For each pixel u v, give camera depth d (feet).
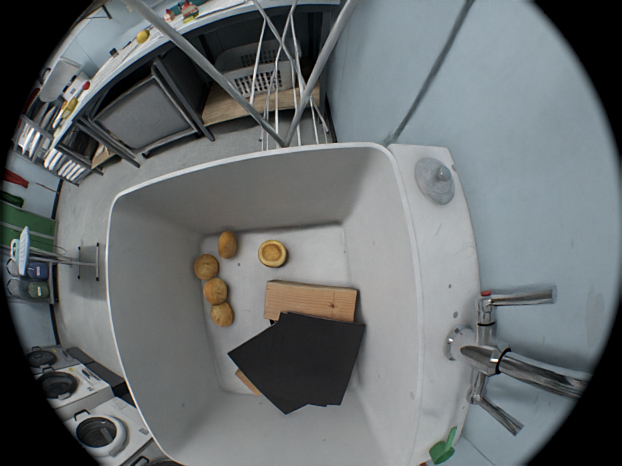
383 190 0.834
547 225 0.282
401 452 0.481
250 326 1.519
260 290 1.586
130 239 0.824
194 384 1.034
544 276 0.288
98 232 3.491
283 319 1.203
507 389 0.305
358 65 1.612
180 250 1.347
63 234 3.445
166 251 1.171
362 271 1.260
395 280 0.786
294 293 1.309
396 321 0.772
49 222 2.836
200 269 1.457
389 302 0.851
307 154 0.751
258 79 3.232
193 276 1.473
